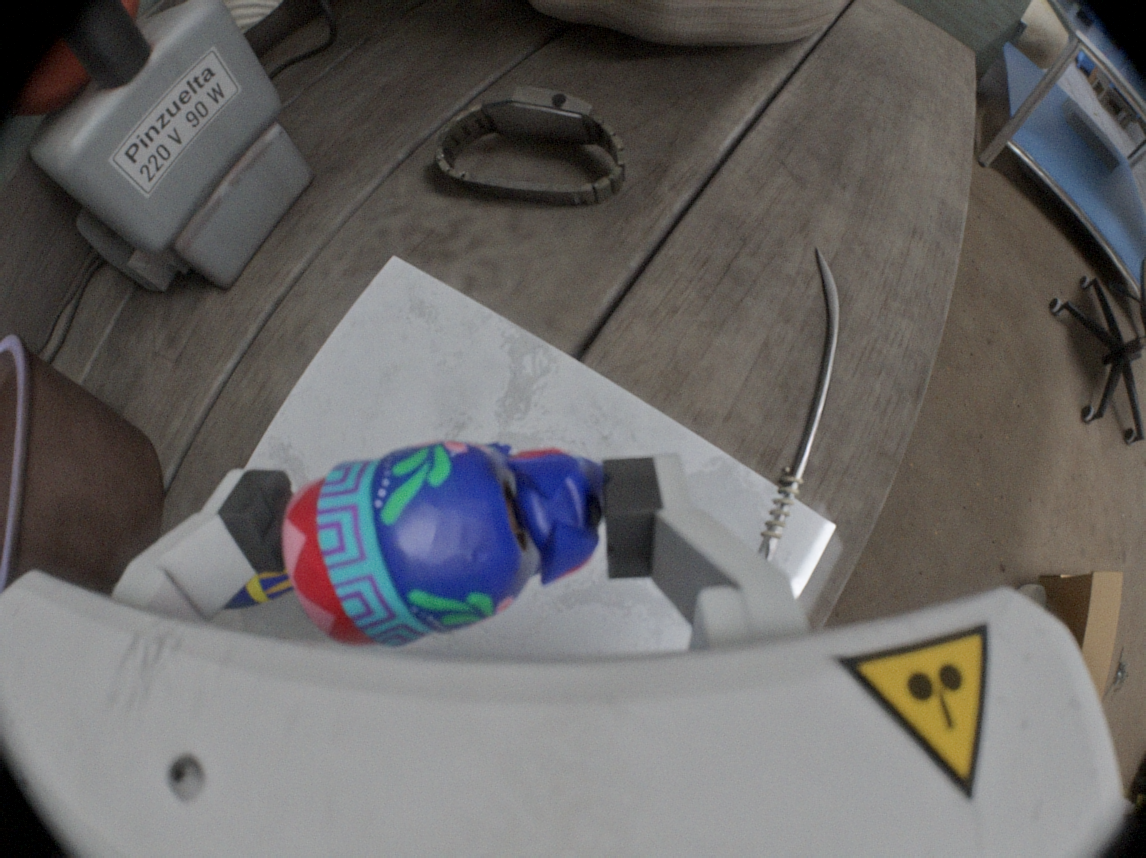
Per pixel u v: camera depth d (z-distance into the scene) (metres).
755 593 0.061
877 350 0.186
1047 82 0.720
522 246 0.197
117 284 0.206
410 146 0.215
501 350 0.185
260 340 0.191
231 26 0.104
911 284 0.193
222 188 0.158
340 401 0.182
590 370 0.183
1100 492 0.984
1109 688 0.813
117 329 0.198
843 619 0.953
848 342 0.186
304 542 0.075
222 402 0.185
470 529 0.081
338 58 0.242
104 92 0.073
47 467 0.094
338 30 0.253
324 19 0.261
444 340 0.187
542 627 0.163
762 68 0.227
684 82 0.222
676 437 0.177
